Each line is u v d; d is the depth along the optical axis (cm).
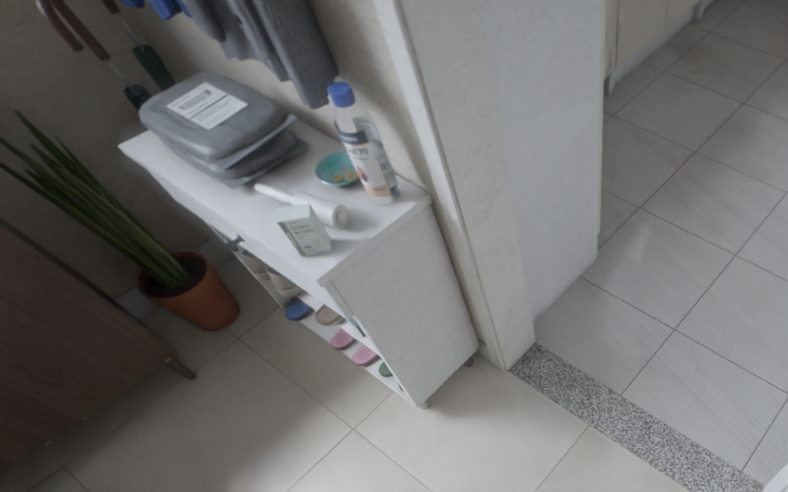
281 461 148.2
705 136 219.2
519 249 130.0
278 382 160.8
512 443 150.8
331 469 146.9
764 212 197.0
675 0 231.9
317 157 110.3
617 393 158.7
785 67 243.3
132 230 137.8
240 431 152.8
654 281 180.4
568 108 124.1
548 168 130.8
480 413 155.5
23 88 126.3
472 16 82.3
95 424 154.0
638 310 174.2
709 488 144.1
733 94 233.4
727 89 235.2
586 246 173.0
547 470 146.7
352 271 100.8
